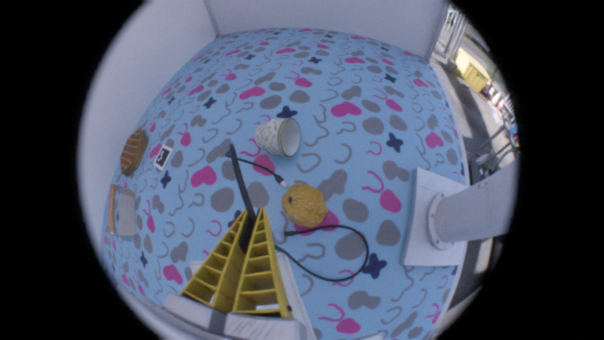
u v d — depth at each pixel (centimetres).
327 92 37.9
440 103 35.4
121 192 29.0
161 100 47.8
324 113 35.0
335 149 31.1
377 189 27.0
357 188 27.5
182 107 42.3
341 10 46.1
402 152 29.6
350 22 50.5
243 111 37.4
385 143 30.8
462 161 26.8
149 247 23.8
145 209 28.2
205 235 25.6
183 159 33.3
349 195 27.1
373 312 17.2
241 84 42.5
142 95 42.9
